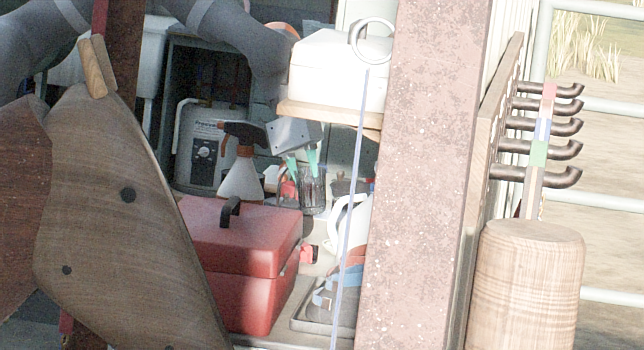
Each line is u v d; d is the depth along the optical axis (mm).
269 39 3977
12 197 2337
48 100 8577
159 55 8031
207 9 4026
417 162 1973
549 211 9491
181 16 4052
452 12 1953
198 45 8029
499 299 2013
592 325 7268
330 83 3021
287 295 3261
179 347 2348
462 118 1965
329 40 3126
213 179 8187
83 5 4061
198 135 8169
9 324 6210
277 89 4004
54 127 2329
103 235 2336
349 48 3050
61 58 7201
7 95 4050
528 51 5115
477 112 2042
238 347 3023
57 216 2338
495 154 2431
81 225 2336
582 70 16129
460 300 2706
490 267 2021
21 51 4074
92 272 2342
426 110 1966
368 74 2020
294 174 4040
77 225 2337
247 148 3404
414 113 1967
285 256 3125
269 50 3971
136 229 2337
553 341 2023
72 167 2330
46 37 4104
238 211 3245
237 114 8219
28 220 2341
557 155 2438
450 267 1984
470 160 2035
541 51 4506
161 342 2348
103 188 2331
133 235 2337
